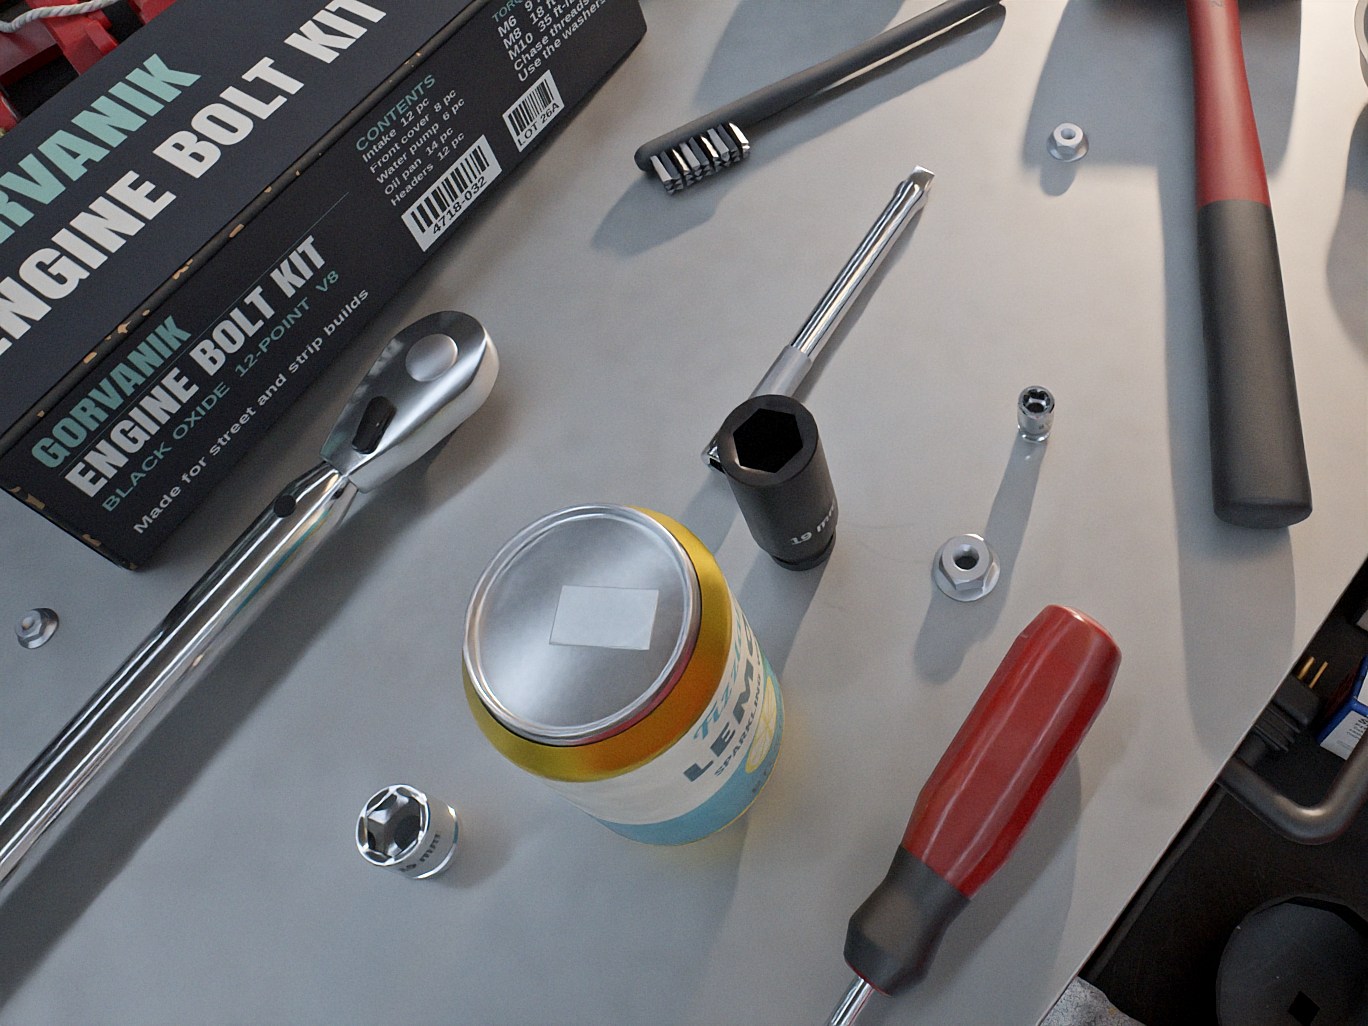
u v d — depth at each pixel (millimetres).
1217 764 345
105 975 311
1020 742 322
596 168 514
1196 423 421
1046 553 391
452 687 367
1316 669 552
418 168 458
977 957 313
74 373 351
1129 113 523
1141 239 477
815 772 348
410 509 409
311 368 440
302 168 407
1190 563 387
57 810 318
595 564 276
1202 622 374
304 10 460
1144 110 524
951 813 313
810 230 487
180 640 347
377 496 413
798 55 556
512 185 509
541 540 280
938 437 422
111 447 369
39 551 400
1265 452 385
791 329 455
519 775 349
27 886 327
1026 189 497
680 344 452
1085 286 463
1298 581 381
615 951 317
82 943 317
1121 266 468
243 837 337
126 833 338
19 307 367
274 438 429
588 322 460
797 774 348
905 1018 304
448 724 360
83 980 310
